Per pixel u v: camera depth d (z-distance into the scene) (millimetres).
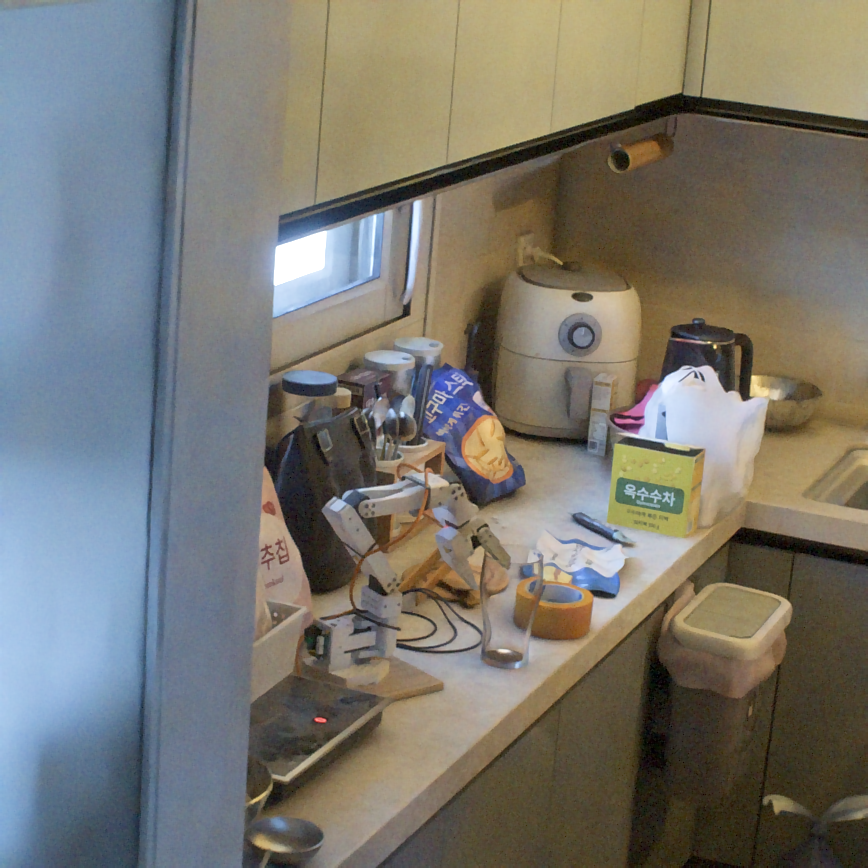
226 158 1893
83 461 1812
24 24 1628
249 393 2077
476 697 3058
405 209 3995
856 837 4090
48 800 1854
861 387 4530
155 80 1804
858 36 4044
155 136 1820
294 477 3325
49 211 1704
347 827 2647
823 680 4050
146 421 1890
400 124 3037
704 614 3725
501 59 3331
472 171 3386
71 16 1681
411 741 2901
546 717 3240
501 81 3346
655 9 3960
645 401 4147
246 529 2121
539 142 3660
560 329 4195
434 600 3337
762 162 4508
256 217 2028
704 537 3803
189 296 1881
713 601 3787
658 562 3653
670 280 4635
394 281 4029
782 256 4534
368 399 3756
